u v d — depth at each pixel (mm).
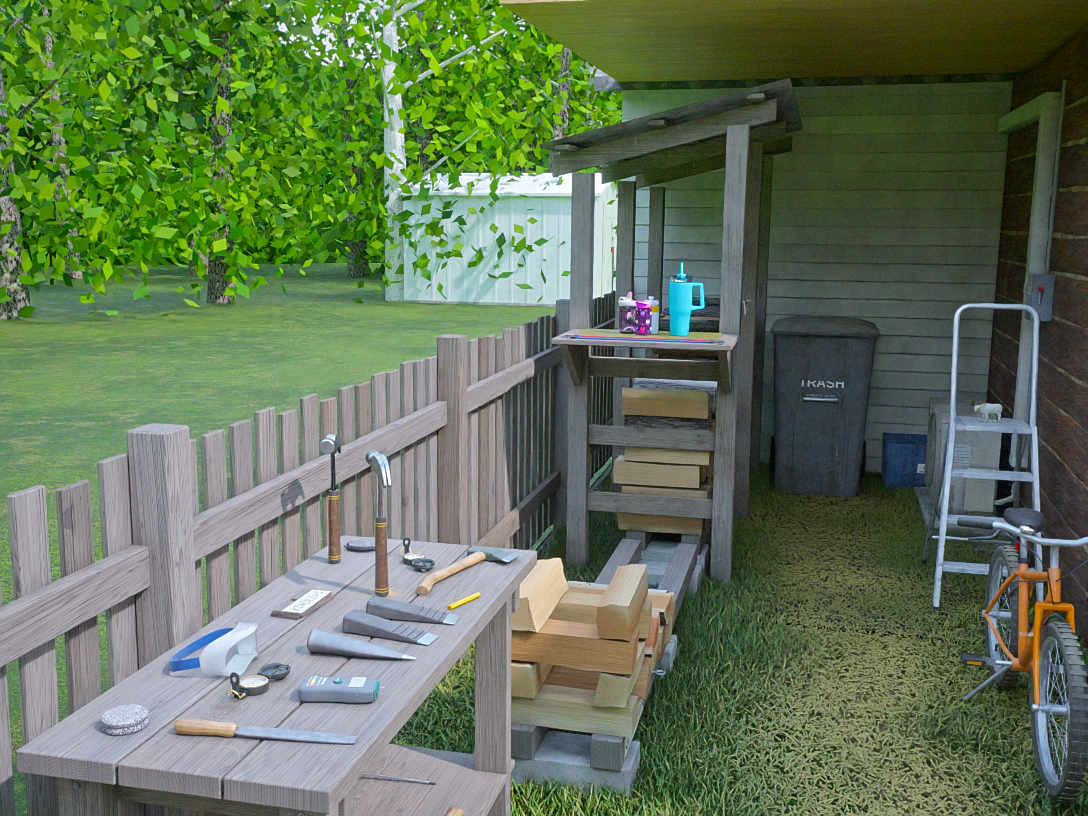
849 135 7180
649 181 7404
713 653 4312
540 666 3385
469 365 4486
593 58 6229
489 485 4819
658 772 3449
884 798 3381
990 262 7102
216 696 2068
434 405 3992
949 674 4301
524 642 3291
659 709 3961
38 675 2043
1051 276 5381
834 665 4369
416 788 2824
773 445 7360
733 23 5077
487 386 4573
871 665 4295
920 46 5741
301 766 1810
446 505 4147
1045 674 3522
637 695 3525
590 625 3324
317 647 2247
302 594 2571
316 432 3114
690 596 4965
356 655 2241
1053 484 5150
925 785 3399
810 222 7321
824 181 7260
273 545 2900
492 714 2879
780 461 6921
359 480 3444
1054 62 5684
